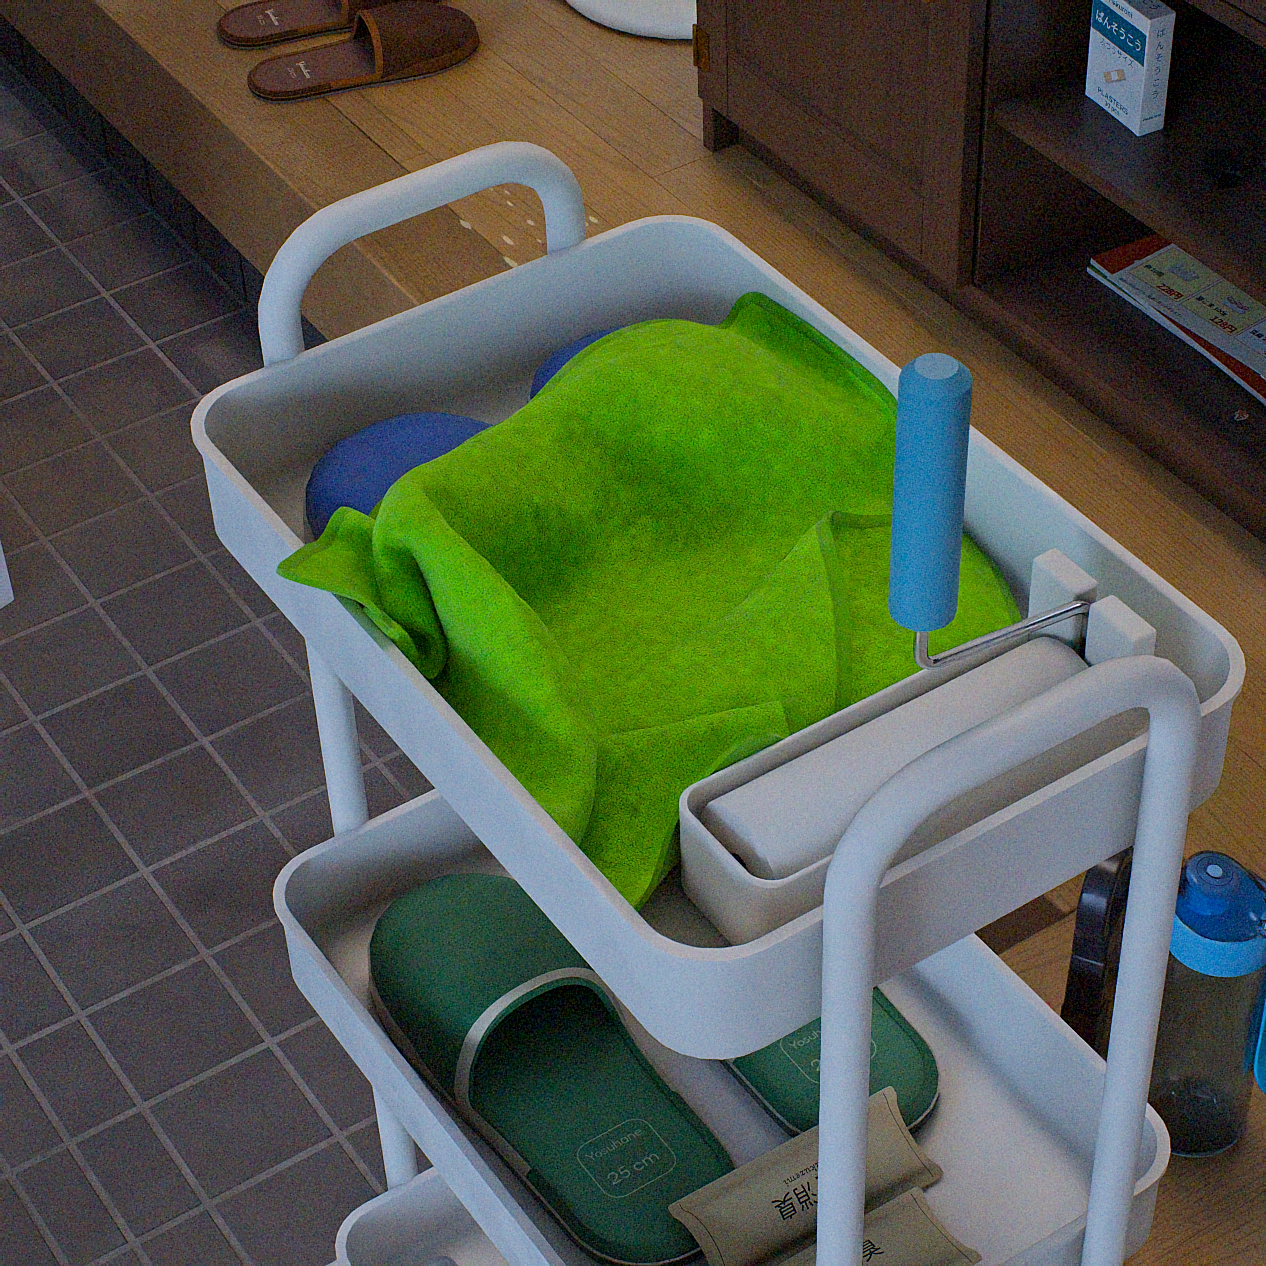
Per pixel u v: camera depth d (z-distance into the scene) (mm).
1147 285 2406
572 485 1181
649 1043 1410
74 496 2798
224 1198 2154
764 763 1066
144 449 2852
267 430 1255
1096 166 2244
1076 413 2411
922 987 1430
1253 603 2222
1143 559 2266
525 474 1165
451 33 2854
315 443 1276
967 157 2339
